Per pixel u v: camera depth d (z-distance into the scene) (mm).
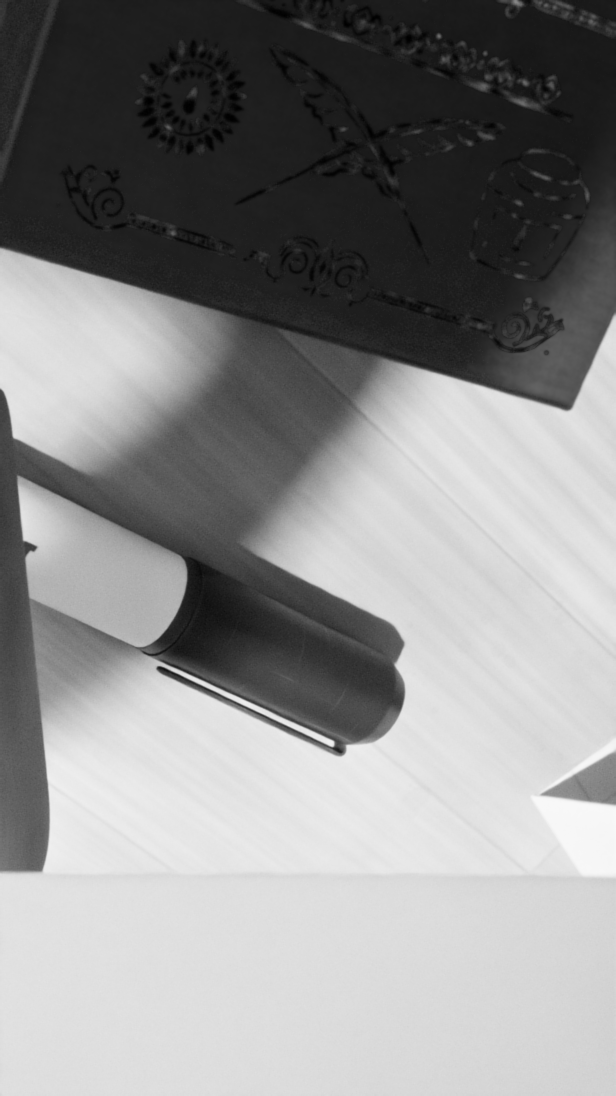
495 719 345
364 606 326
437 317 271
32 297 283
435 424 312
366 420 308
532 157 264
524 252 270
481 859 361
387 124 256
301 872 350
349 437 309
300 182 256
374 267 265
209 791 336
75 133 245
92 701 320
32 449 295
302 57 248
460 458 317
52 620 310
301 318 266
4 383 288
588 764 355
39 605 309
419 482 317
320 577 321
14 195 246
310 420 306
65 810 329
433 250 266
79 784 327
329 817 346
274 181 255
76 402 293
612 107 263
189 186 252
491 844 360
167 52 243
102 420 296
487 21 252
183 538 310
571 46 257
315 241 261
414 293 269
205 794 336
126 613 294
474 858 360
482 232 267
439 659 336
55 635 312
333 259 263
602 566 335
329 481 312
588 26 257
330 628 315
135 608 294
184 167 251
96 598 291
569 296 276
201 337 294
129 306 288
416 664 335
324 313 266
